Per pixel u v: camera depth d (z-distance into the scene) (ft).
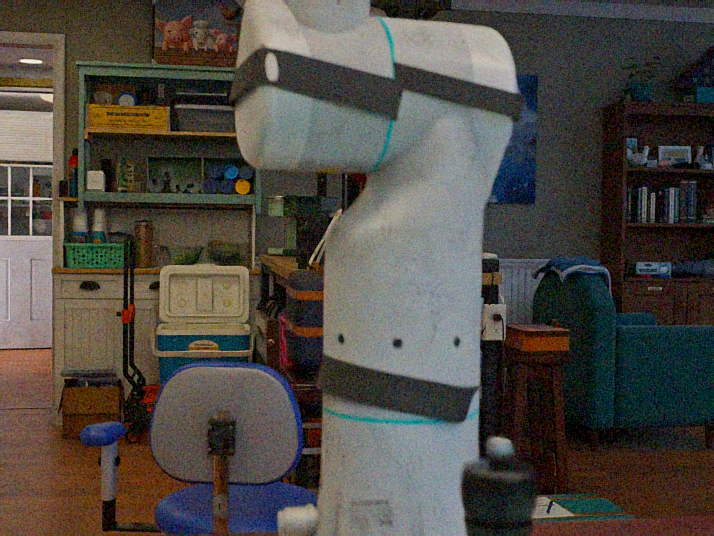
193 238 18.078
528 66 19.314
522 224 19.417
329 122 2.303
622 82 19.658
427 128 2.376
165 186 17.649
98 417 15.793
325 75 2.266
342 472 2.433
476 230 2.453
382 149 2.393
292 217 16.555
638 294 18.682
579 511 9.632
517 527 1.782
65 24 17.807
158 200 17.081
